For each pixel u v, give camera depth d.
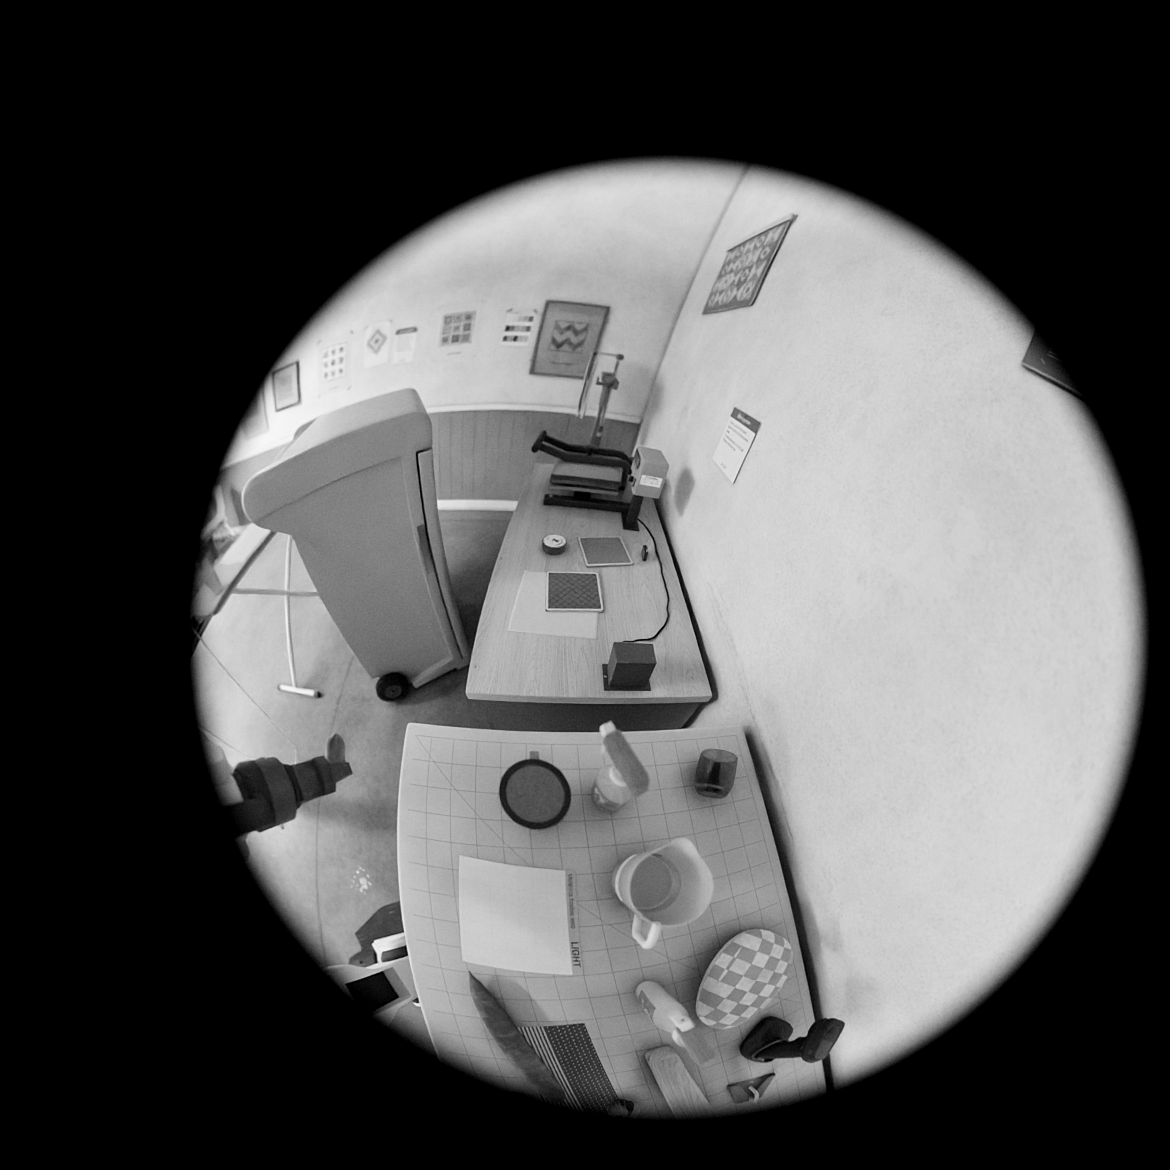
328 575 0.621
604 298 1.237
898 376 0.309
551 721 0.878
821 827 0.491
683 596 1.204
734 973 0.303
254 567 0.997
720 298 0.847
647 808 0.548
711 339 0.983
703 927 0.412
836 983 0.298
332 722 0.952
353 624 0.817
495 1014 0.175
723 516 0.928
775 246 0.434
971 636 0.276
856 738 0.456
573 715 0.868
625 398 1.939
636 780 0.357
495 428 1.849
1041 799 0.138
